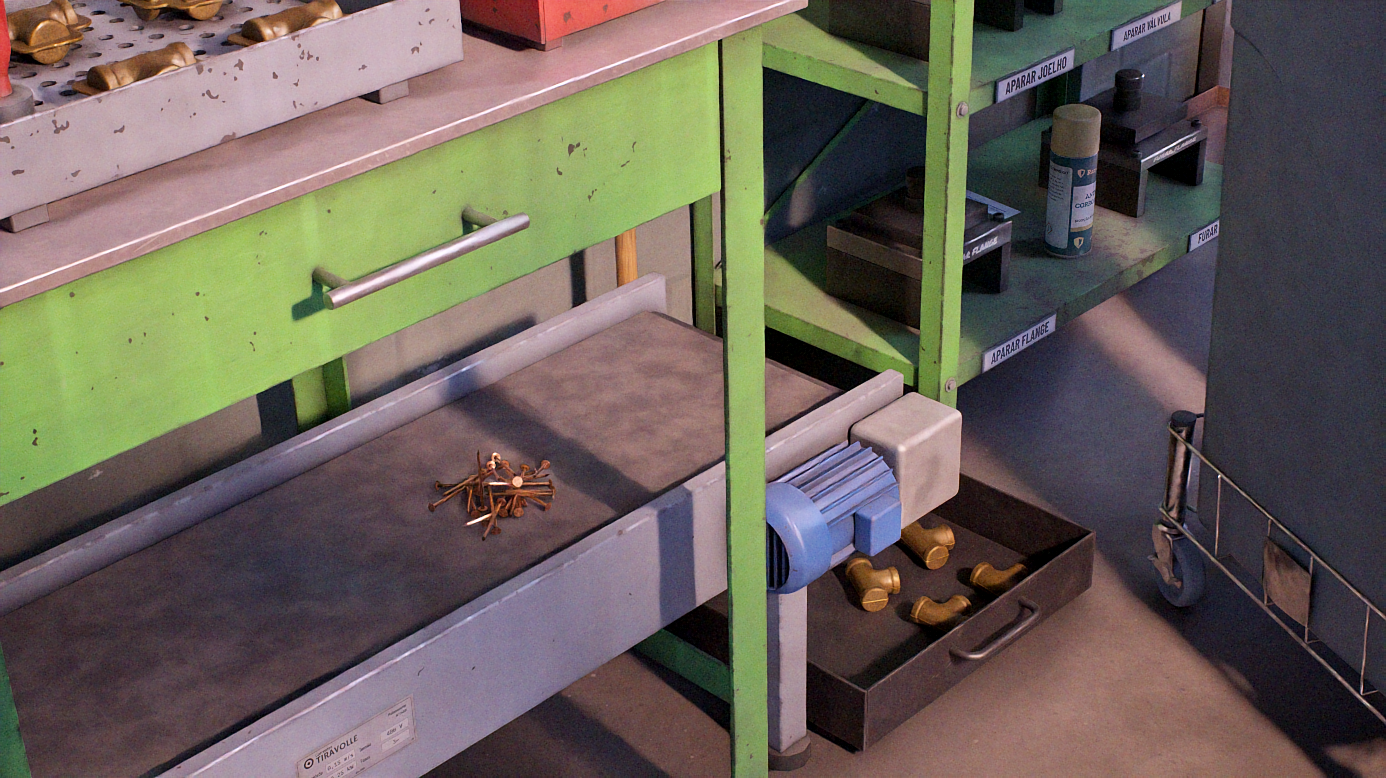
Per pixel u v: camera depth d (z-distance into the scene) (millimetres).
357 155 1323
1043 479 2590
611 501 1943
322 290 1370
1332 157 1886
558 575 1803
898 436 2022
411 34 1388
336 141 1344
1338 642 2052
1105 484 2577
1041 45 2513
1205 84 3597
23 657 1749
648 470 1991
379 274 1348
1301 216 1964
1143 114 2945
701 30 1515
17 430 1235
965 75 2364
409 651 1699
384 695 1693
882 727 2122
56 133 1219
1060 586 2303
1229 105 2058
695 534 1927
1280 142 1975
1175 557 2332
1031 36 2542
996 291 2734
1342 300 1928
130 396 1286
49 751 1639
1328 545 2033
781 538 1911
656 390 2128
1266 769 2096
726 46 1583
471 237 1396
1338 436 1979
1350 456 1968
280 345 1360
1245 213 2061
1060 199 2784
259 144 1343
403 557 1869
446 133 1366
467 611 1746
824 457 2005
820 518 1929
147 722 1668
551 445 2036
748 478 1787
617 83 1507
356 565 1859
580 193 1517
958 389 2796
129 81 1341
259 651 1749
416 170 1395
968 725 2169
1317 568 2059
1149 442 2663
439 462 2012
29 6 1528
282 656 1742
